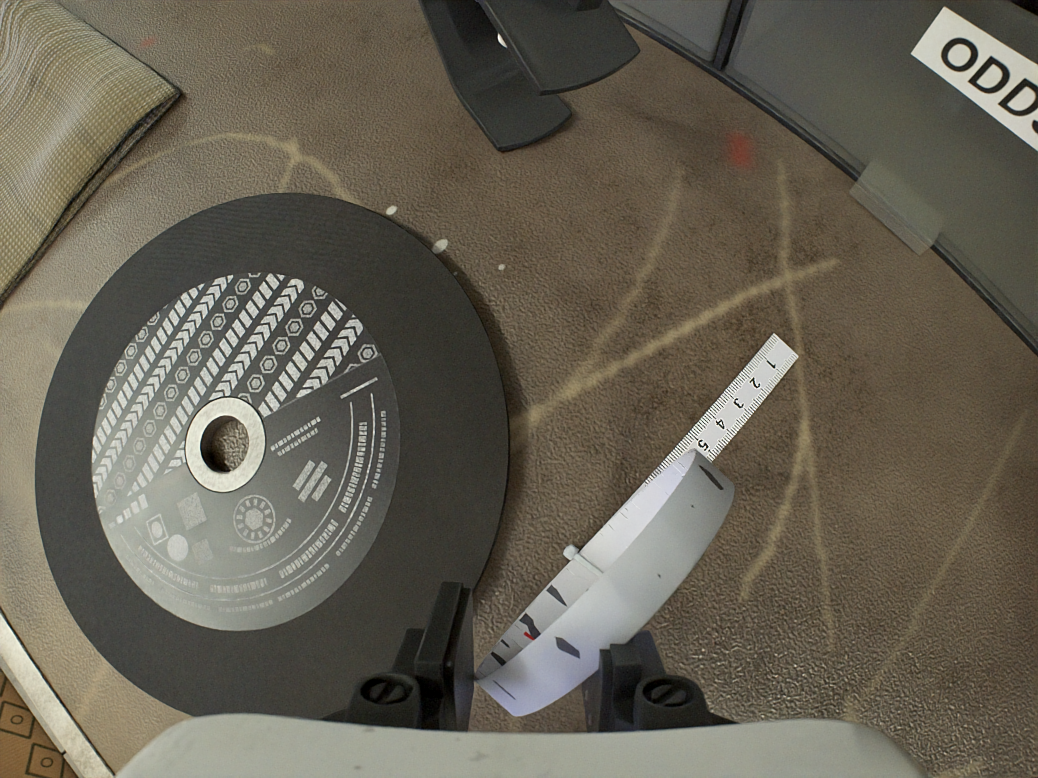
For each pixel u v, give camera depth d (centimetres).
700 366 20.6
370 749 6.0
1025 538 18.5
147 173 23.7
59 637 18.6
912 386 20.2
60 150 22.6
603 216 22.1
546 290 21.5
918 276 21.3
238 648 17.9
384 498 19.1
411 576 18.5
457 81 22.9
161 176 23.6
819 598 18.5
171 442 19.7
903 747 16.9
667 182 22.5
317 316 20.7
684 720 8.6
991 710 17.0
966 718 17.0
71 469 19.6
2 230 22.6
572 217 22.2
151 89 23.9
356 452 19.5
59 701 17.9
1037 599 17.9
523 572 19.1
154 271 21.5
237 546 18.8
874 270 21.4
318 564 18.6
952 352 20.5
